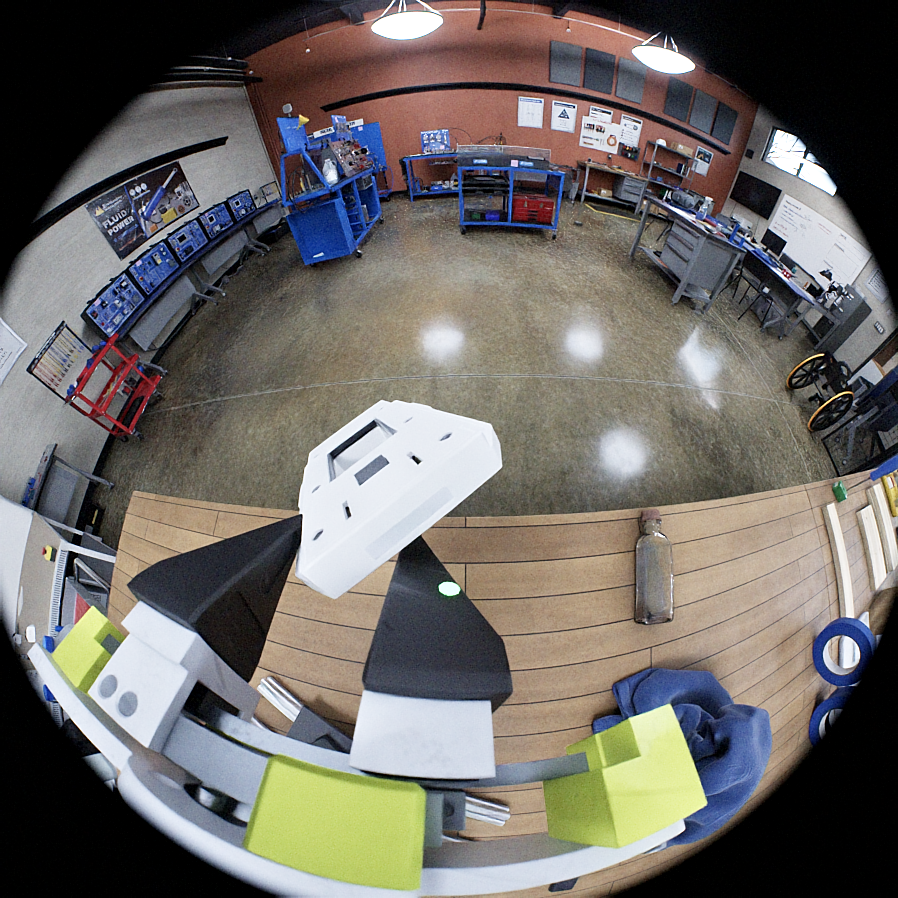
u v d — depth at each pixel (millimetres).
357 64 1665
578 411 1432
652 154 2686
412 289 2131
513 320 1832
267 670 236
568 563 282
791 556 217
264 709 209
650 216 3895
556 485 1248
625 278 2179
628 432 1348
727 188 2504
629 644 227
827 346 1564
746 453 1201
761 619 192
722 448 1240
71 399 904
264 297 2486
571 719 196
